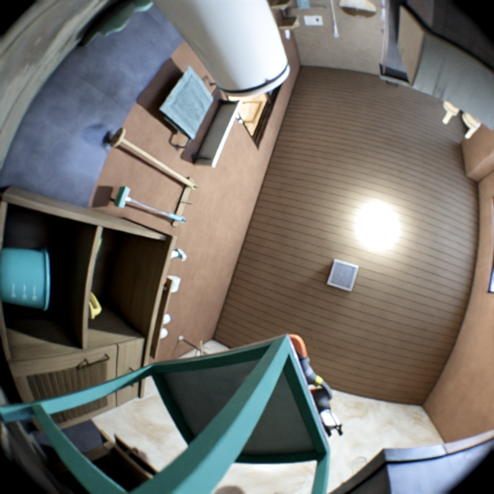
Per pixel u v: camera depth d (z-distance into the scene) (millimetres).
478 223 1379
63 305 580
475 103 232
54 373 340
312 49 2198
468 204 1476
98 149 696
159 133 990
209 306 2232
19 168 365
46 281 368
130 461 368
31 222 477
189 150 1267
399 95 1969
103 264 892
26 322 384
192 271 1740
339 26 1489
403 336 1692
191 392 413
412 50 294
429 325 1568
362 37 1505
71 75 385
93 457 279
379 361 1749
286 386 338
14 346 251
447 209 1637
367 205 2088
